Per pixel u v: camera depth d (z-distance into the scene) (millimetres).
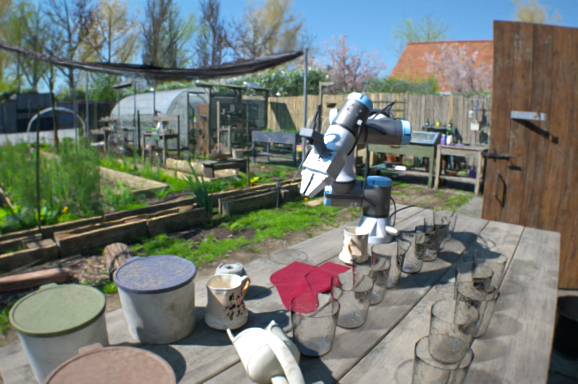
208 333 635
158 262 667
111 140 10436
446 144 6033
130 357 381
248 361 485
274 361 487
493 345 582
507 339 595
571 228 2165
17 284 2055
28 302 467
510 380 482
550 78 2057
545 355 531
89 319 446
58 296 499
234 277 685
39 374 422
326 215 4337
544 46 2030
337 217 4240
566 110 2055
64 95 17281
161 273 620
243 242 3317
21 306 453
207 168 5652
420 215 1484
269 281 868
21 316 427
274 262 986
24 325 408
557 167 2142
